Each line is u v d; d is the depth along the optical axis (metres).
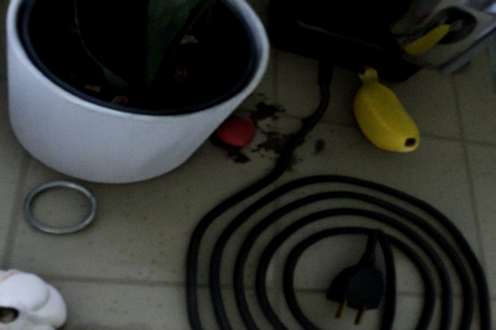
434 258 0.415
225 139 0.391
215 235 0.376
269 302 0.368
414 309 0.399
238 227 0.379
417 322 0.395
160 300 0.348
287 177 0.411
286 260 0.384
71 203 0.356
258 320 0.361
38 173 0.357
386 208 0.423
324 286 0.385
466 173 0.465
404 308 0.396
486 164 0.476
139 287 0.347
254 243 0.382
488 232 0.447
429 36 0.408
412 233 0.418
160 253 0.360
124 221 0.361
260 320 0.362
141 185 0.375
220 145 0.405
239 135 0.386
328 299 0.378
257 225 0.385
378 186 0.426
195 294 0.350
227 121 0.393
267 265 0.373
